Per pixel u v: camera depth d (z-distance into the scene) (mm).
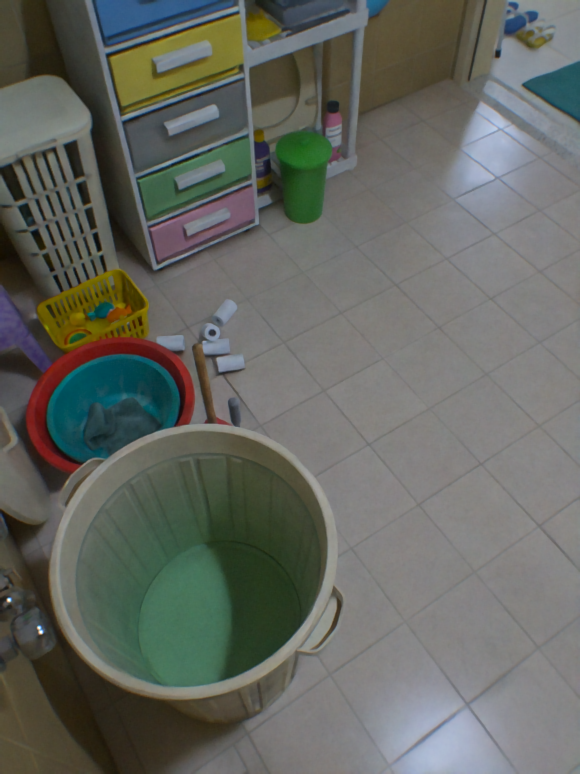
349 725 1409
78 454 1639
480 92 2705
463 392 1886
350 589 1572
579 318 2039
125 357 1807
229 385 1905
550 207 2322
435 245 2220
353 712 1425
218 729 1406
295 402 1871
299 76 2269
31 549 1633
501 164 2457
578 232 2251
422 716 1418
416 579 1584
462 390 1890
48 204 1866
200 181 1958
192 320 2044
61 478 1742
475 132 2567
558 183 2394
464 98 2695
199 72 1711
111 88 1623
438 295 2094
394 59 2541
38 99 1699
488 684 1452
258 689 1168
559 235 2243
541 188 2379
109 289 2020
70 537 1100
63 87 1732
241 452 1218
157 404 1842
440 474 1741
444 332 2010
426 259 2183
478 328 2017
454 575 1589
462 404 1863
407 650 1494
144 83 1648
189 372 1756
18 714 908
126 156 1776
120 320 1874
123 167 1835
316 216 2272
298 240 2238
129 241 2241
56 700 1168
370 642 1504
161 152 1867
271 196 2306
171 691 941
